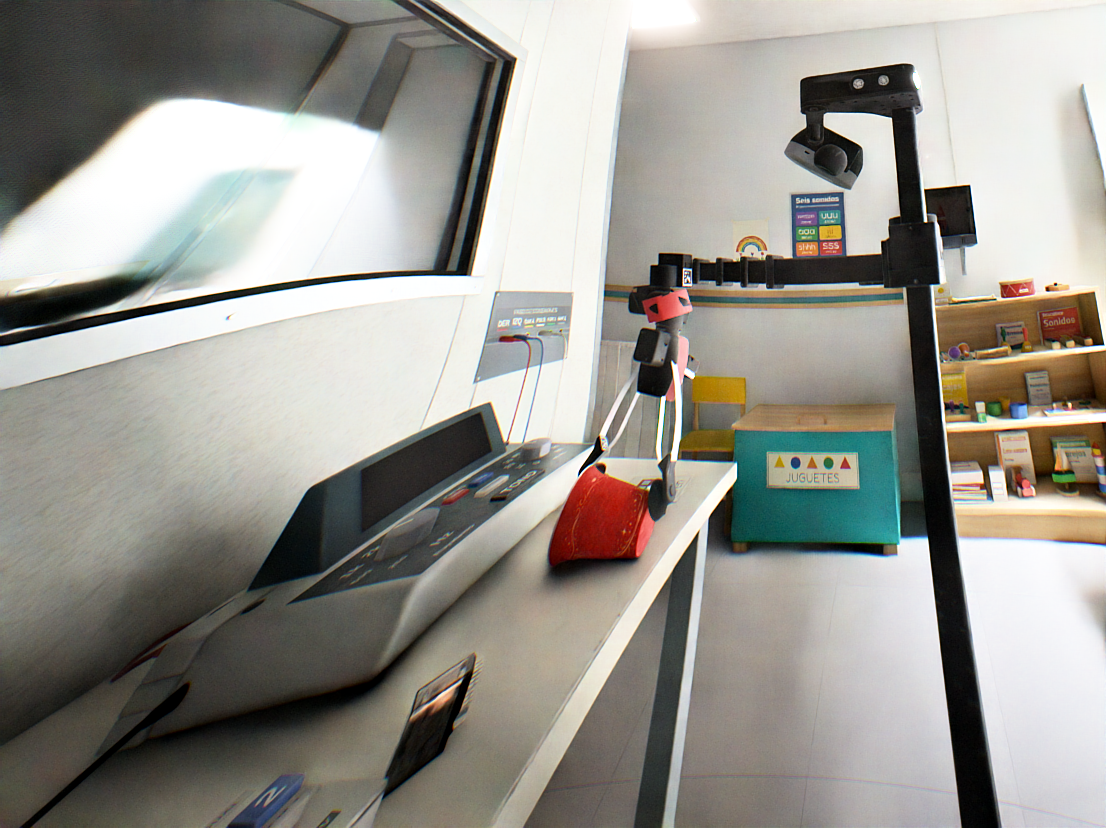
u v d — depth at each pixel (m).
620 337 2.526
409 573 0.498
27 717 0.550
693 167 3.019
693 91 3.280
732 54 3.383
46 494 0.541
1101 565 1.594
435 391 0.848
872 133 3.000
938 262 0.706
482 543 0.543
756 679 1.282
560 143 1.378
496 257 1.037
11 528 0.530
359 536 0.562
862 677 1.266
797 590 1.524
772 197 2.874
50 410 0.538
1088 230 2.541
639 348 0.688
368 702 0.457
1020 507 1.749
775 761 1.135
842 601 1.474
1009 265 2.516
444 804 0.377
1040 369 2.205
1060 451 1.907
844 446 1.843
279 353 0.663
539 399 1.079
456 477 0.654
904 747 1.140
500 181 1.092
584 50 1.580
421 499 0.614
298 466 0.685
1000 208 2.680
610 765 1.176
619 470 0.760
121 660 0.589
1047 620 1.403
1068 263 2.471
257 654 0.487
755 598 1.506
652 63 3.424
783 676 1.282
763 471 1.824
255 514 0.656
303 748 0.439
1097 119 2.718
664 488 0.573
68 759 0.496
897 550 1.660
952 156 2.868
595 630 0.465
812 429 1.879
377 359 0.764
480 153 1.105
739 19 3.163
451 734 0.414
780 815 1.064
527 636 0.474
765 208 2.845
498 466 0.680
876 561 1.629
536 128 1.279
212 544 0.630
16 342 0.527
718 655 1.348
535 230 1.192
